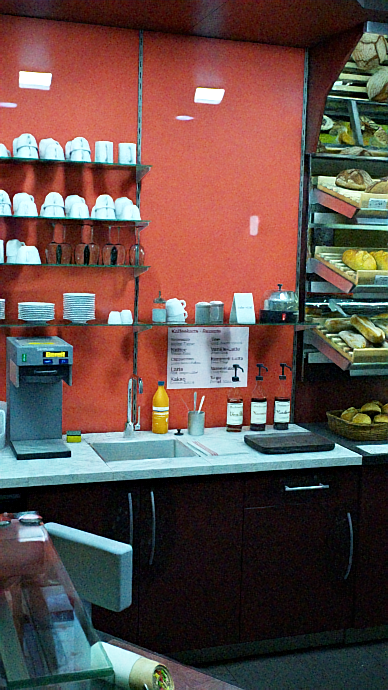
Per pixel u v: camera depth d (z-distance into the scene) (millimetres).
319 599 3726
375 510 3748
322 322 4270
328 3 3377
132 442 3851
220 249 4107
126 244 3953
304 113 4167
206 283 4105
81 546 1307
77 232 3873
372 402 4157
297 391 4339
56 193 3629
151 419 4095
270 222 4176
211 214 4072
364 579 3772
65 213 3845
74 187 3844
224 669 3600
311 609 3719
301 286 4277
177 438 3930
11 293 3808
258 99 4081
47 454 3492
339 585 3751
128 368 4027
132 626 3452
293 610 3690
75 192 3848
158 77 3910
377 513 3754
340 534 3722
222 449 3713
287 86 4121
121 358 4010
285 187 4180
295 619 3698
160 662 1570
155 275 4017
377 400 4500
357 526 3752
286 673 3580
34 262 3592
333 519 3701
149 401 4081
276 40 3994
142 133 3917
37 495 3260
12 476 3217
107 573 1279
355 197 3870
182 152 3989
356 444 3904
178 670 1542
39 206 3804
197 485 3472
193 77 3964
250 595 3612
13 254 3672
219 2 3402
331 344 4077
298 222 4223
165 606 3489
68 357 3470
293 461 3582
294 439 3890
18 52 3697
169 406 4117
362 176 4013
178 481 3443
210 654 3663
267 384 4273
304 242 4254
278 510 3608
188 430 4016
